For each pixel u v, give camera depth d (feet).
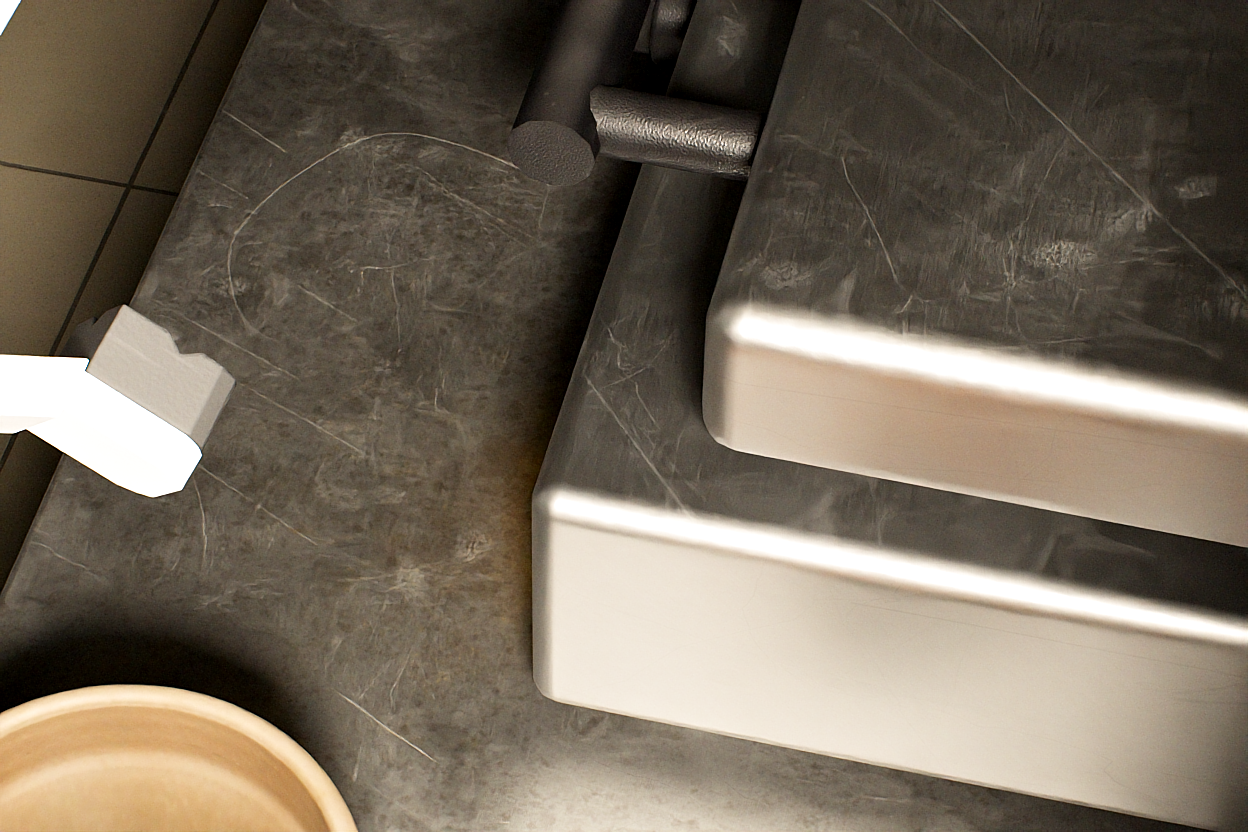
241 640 3.086
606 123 2.786
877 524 2.761
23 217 7.545
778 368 2.588
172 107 7.772
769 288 2.587
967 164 2.675
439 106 3.524
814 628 2.808
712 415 2.656
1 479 7.069
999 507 2.775
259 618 3.102
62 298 7.393
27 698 3.040
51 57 7.870
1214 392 2.533
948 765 2.903
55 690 3.046
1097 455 2.578
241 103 3.522
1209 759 2.817
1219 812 2.867
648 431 2.819
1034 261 2.610
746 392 2.616
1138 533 2.760
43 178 7.622
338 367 3.295
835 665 2.837
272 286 3.361
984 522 2.765
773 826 2.969
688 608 2.826
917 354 2.560
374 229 3.412
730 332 2.581
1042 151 2.685
